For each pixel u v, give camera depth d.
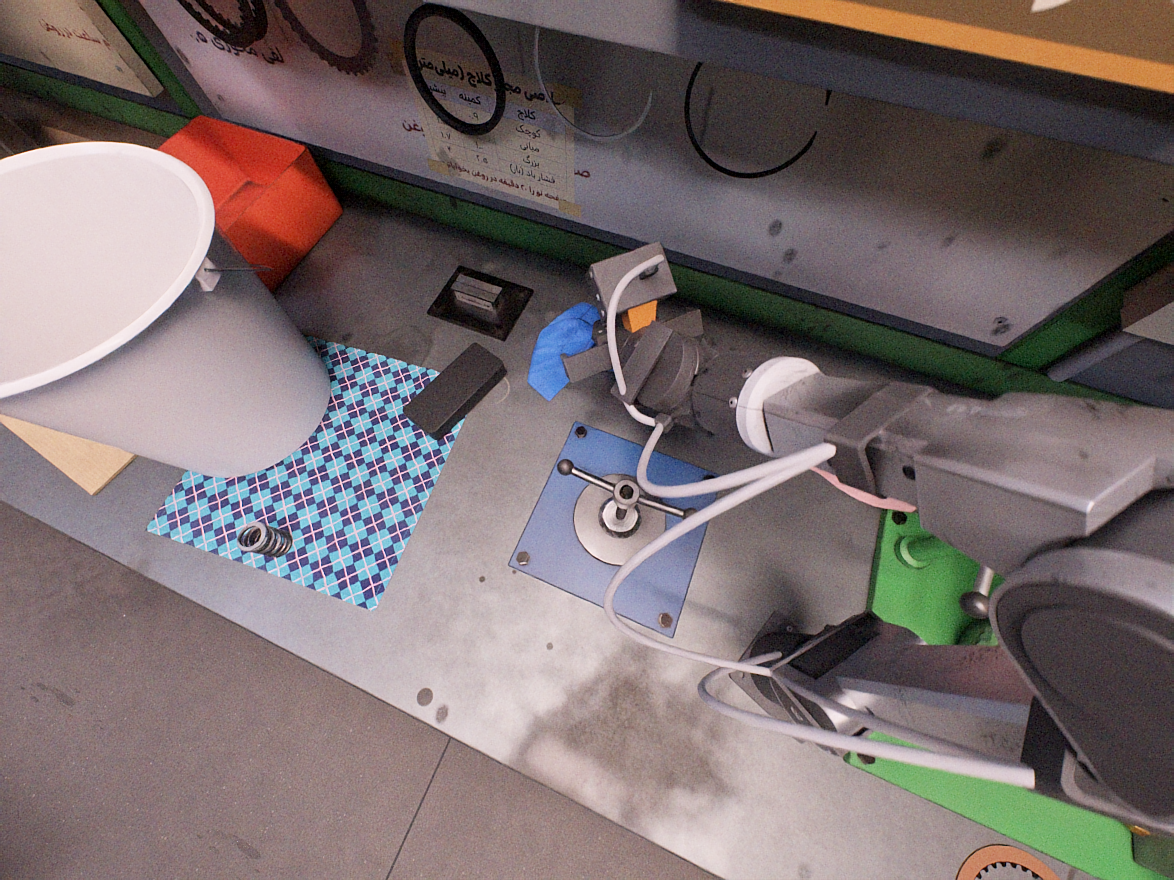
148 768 1.173
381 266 0.703
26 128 0.845
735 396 0.255
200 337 0.390
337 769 1.168
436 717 0.458
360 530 0.535
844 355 0.627
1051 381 0.546
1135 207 0.358
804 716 0.327
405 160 0.622
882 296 0.515
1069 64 0.153
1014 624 0.135
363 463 0.569
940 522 0.163
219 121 0.679
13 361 0.438
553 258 0.705
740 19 0.189
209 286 0.372
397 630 0.491
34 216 0.434
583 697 0.463
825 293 0.542
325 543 0.529
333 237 0.729
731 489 0.551
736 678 0.465
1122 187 0.351
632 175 0.507
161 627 1.311
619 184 0.523
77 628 1.312
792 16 0.182
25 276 0.448
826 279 0.524
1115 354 0.503
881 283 0.501
